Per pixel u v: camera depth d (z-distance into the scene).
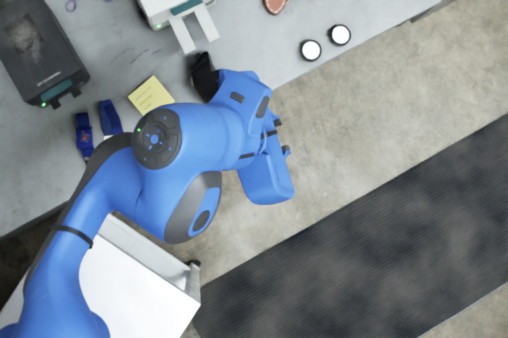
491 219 2.276
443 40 2.279
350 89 2.239
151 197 0.744
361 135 2.240
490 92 2.293
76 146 1.396
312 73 2.227
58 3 1.399
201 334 2.161
